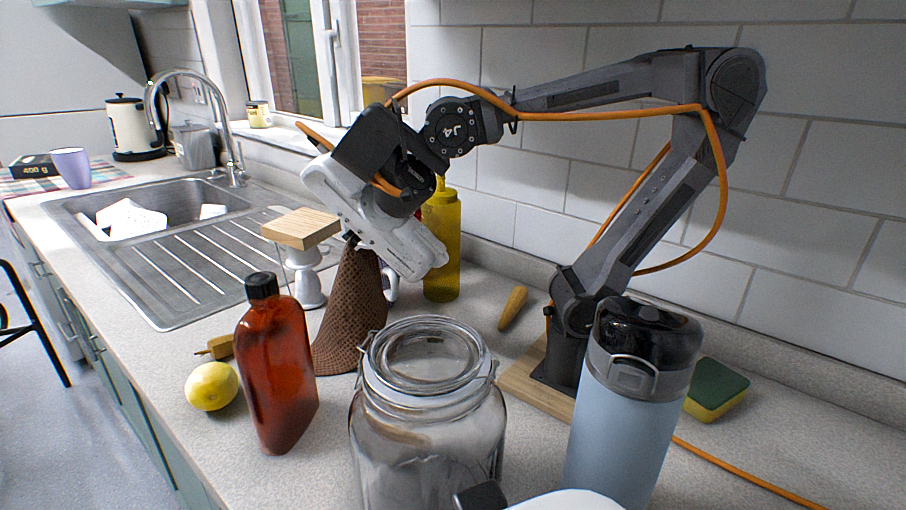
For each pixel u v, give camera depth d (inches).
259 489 18.23
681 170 18.36
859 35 18.42
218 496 18.19
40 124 63.53
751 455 20.23
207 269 35.87
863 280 21.05
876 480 19.18
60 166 51.08
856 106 19.20
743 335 25.05
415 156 17.64
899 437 21.35
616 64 17.23
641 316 12.34
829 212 21.02
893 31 17.77
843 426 21.91
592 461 14.20
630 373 11.89
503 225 34.39
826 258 21.70
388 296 28.87
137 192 54.36
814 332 23.09
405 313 30.31
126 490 56.22
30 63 60.91
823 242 21.56
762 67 15.93
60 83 63.83
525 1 27.25
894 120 18.59
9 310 92.43
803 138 20.73
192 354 25.94
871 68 18.52
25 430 64.45
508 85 29.98
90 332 54.84
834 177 20.47
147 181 56.99
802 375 23.76
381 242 21.63
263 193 53.15
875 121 18.97
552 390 23.00
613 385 12.34
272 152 55.12
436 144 17.03
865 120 19.16
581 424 14.32
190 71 47.27
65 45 63.04
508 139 31.43
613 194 27.72
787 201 21.96
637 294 28.63
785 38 19.96
